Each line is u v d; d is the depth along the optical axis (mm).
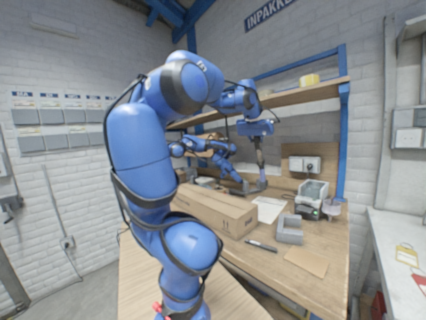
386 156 584
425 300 245
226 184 1346
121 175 222
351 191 776
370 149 673
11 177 885
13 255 891
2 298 802
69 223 1174
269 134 670
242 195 985
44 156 1028
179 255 233
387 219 551
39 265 1007
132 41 1440
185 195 840
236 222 539
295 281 344
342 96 538
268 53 988
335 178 789
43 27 889
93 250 1320
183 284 279
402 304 250
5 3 749
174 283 269
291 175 1003
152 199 228
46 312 880
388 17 471
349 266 821
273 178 1117
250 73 1138
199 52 1528
